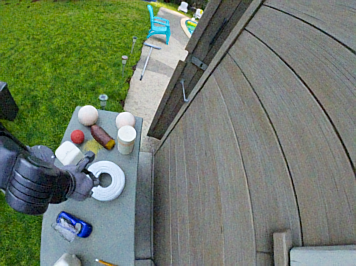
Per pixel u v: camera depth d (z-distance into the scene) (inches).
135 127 27.72
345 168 4.11
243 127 14.02
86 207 17.27
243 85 14.48
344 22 2.94
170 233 27.63
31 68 50.04
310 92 6.90
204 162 20.58
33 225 26.28
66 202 16.23
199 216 18.83
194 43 24.33
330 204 4.53
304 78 7.21
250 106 13.26
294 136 8.19
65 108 50.14
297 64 7.66
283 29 8.30
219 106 18.91
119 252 15.78
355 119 3.66
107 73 71.08
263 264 7.39
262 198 10.09
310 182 6.34
